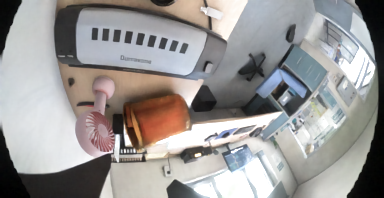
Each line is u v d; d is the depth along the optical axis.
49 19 0.079
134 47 0.183
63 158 0.165
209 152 1.220
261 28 1.188
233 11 0.247
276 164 1.565
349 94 0.573
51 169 0.088
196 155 1.030
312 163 1.106
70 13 0.091
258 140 1.929
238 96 2.151
